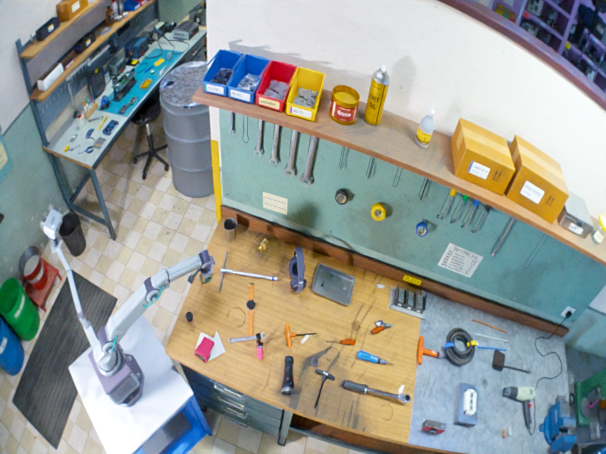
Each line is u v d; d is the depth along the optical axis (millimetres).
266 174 1633
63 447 1743
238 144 1566
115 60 2801
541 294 1555
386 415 1414
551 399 1459
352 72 1221
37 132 2129
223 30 1243
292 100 1218
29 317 2034
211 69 1219
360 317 1679
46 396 1902
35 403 1838
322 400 1431
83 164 2175
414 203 1482
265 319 1616
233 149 1593
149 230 2907
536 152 1067
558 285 1473
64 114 2373
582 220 1015
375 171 1444
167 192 3172
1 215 1777
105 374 1236
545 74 933
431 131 1125
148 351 1565
